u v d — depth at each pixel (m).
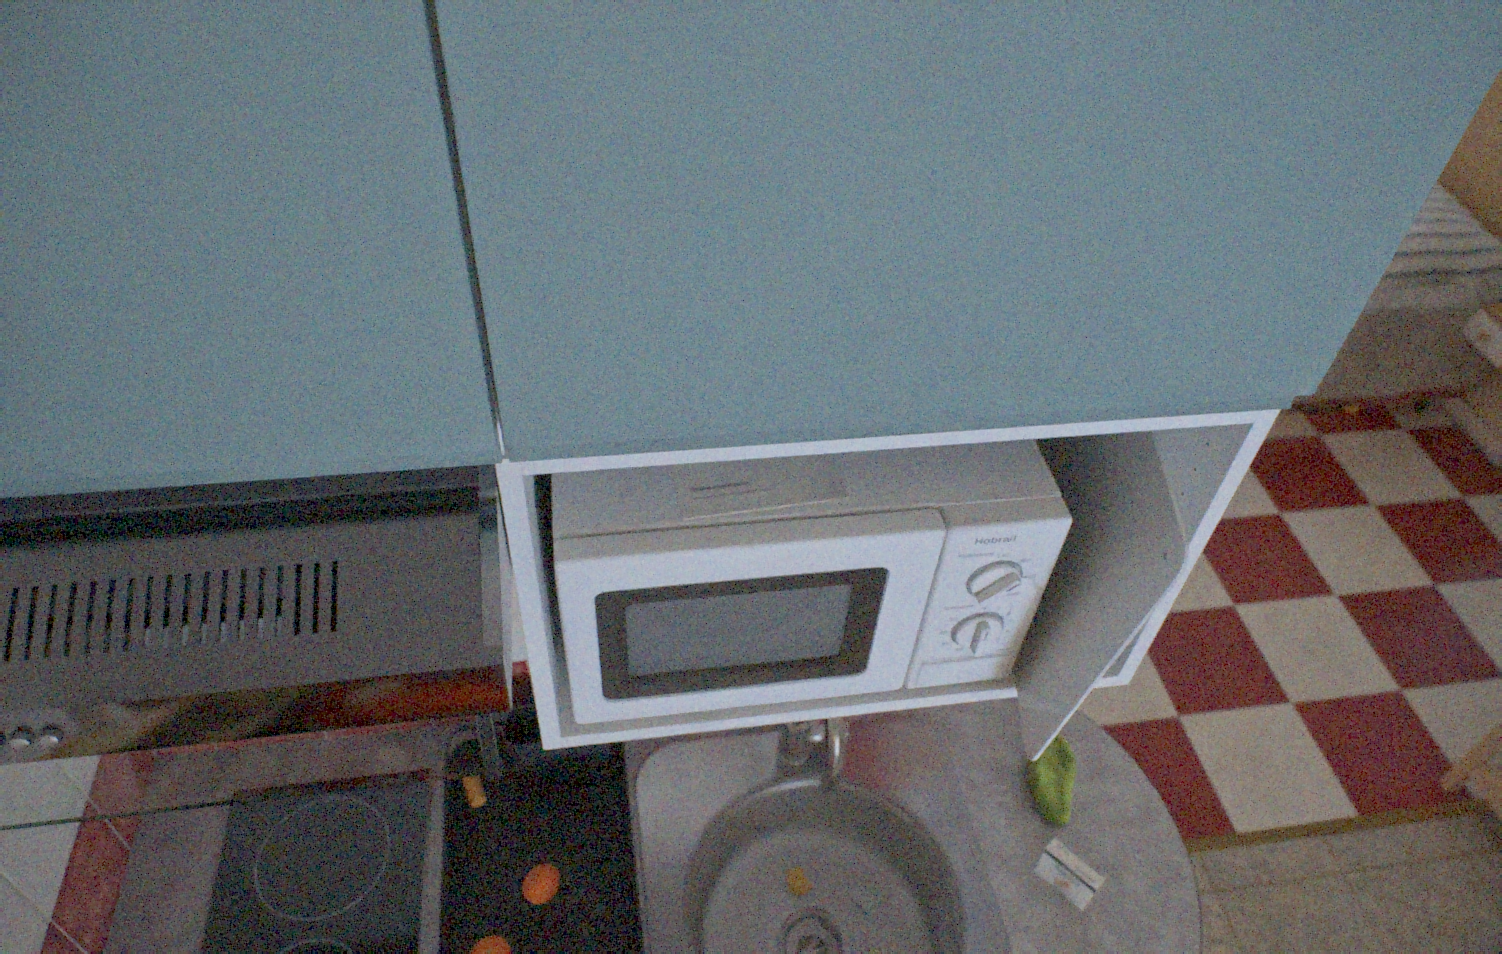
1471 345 3.400
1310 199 0.671
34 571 0.709
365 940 1.411
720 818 1.565
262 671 0.702
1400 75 0.615
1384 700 2.876
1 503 0.723
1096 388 0.763
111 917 1.407
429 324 0.632
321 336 0.626
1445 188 3.680
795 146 0.586
